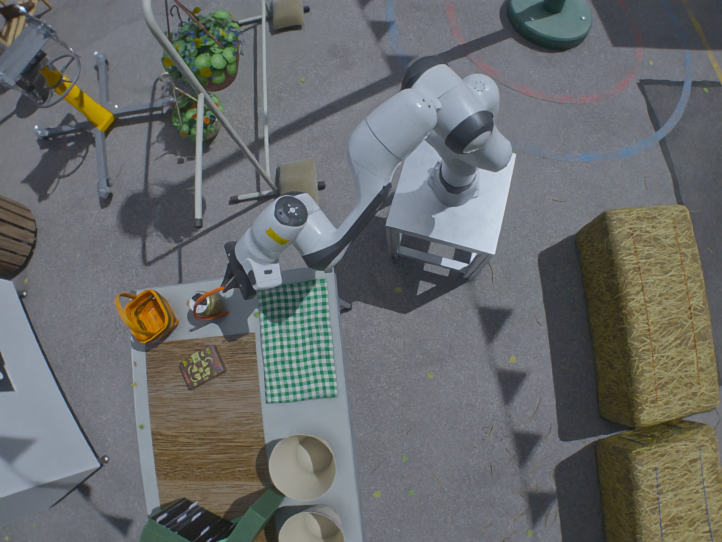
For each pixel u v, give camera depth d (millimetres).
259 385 1149
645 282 1436
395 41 2144
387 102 721
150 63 2297
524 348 1765
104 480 1811
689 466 1268
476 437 1709
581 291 1788
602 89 1980
